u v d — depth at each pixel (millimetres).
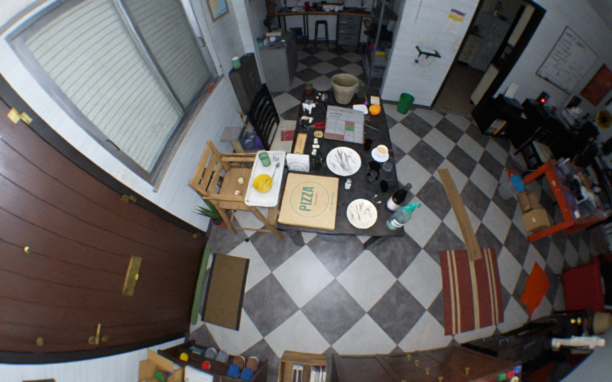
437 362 931
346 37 3418
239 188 1389
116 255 765
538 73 1583
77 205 543
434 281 1559
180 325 1246
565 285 1129
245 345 1332
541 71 1534
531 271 1454
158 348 940
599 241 1280
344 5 3159
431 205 1946
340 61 3505
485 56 3347
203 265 1627
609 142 1211
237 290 1568
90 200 619
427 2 1416
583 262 1316
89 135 590
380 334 1368
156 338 947
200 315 1439
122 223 827
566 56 1134
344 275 1638
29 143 281
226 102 1965
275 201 1123
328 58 3578
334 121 1439
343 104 1642
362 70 3319
